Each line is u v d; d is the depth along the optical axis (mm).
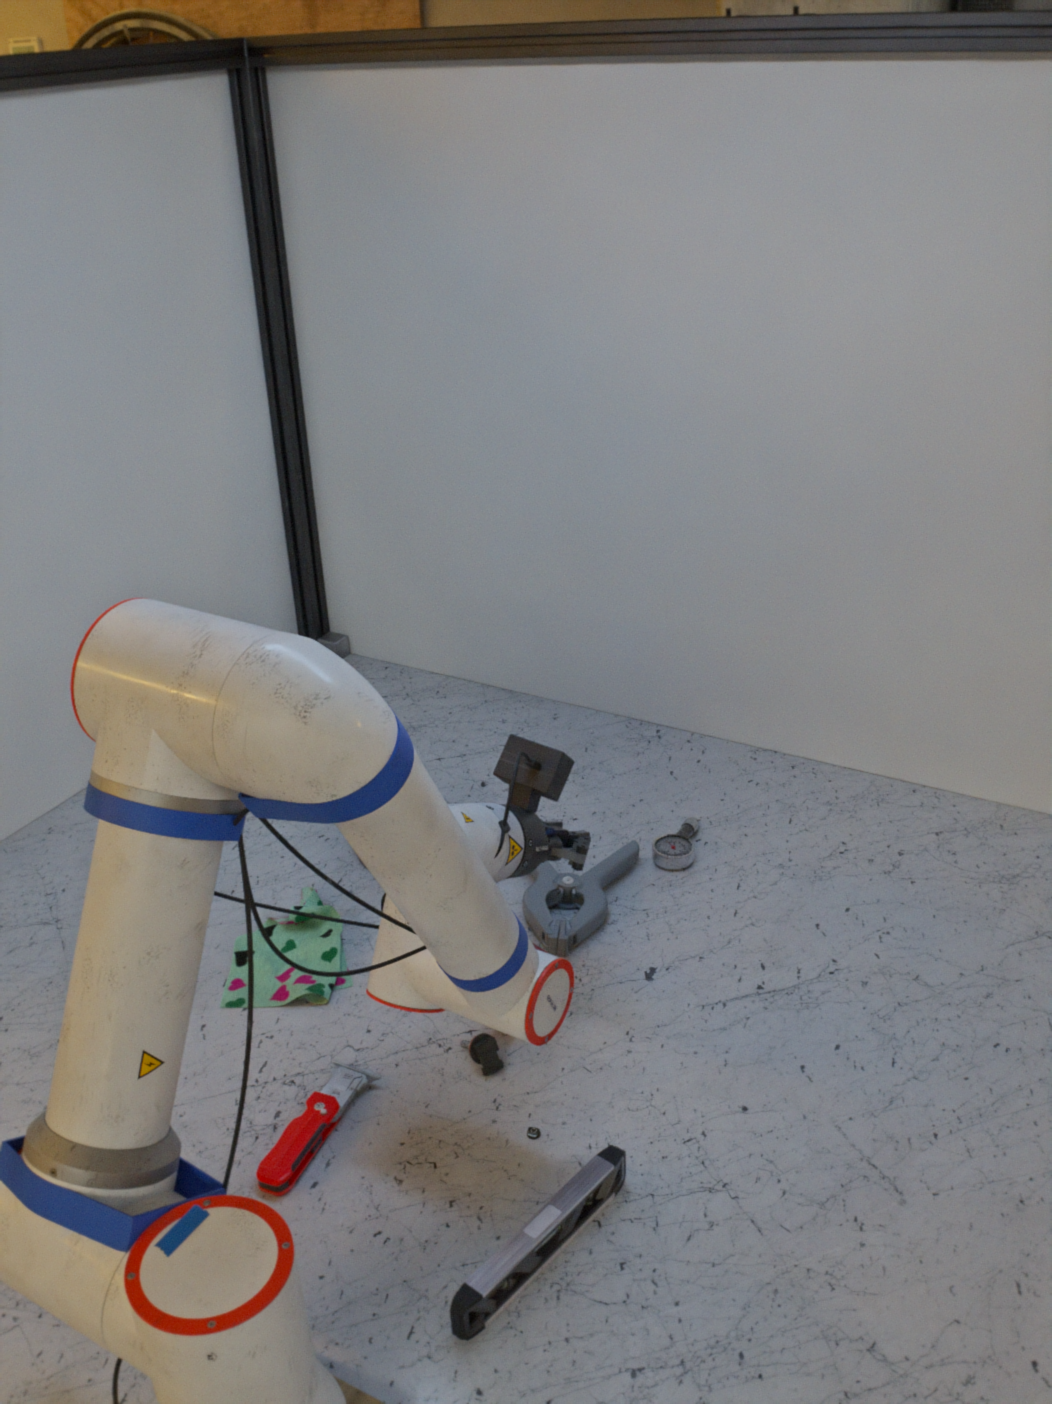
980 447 1617
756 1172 1255
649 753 1962
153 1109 972
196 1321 866
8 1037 1464
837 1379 1058
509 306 1864
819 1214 1207
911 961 1519
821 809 1809
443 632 2180
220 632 926
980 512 1650
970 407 1603
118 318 1813
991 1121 1297
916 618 1753
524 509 1997
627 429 1853
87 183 1720
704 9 2373
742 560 1848
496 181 1793
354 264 1965
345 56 1782
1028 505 1617
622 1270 1163
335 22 2715
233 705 882
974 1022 1424
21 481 1729
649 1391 1057
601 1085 1366
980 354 1570
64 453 1781
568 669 2082
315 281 2014
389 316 1973
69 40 3057
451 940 1061
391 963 1128
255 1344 882
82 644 957
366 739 895
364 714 898
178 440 1959
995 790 1799
